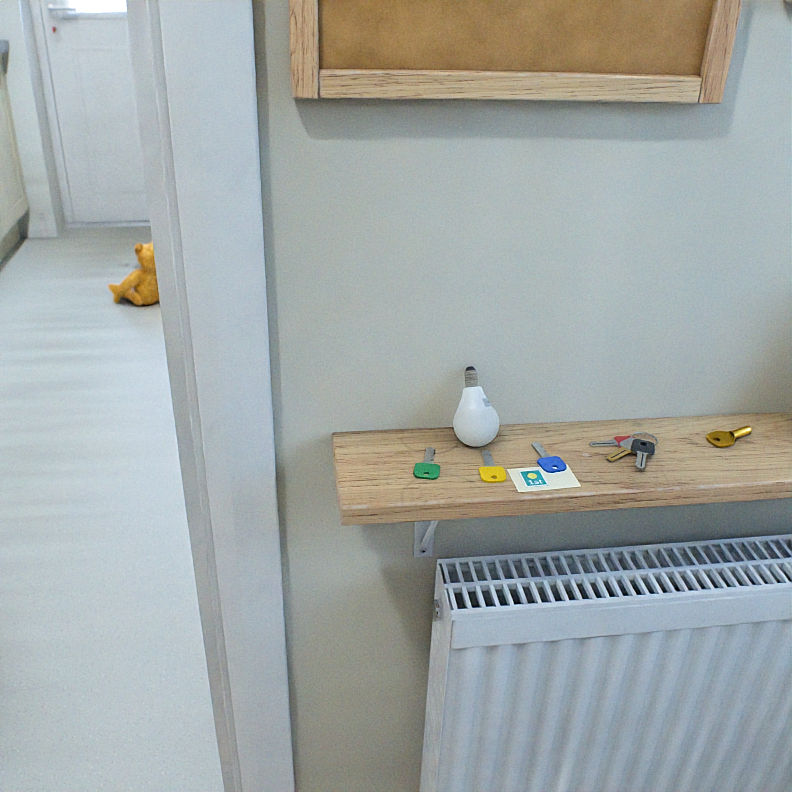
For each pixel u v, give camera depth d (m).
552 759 0.950
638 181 0.717
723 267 0.771
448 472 0.751
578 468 0.762
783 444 0.808
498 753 0.931
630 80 0.650
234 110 0.629
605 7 0.626
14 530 2.031
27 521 2.064
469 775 0.945
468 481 0.740
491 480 0.738
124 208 4.089
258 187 0.661
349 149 0.672
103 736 1.519
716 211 0.741
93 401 2.593
